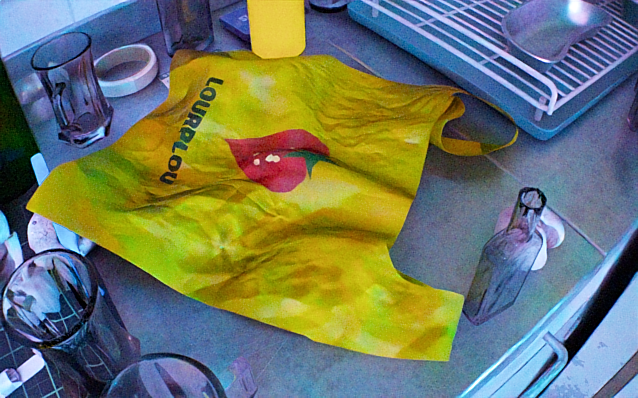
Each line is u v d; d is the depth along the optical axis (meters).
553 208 0.434
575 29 0.584
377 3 0.637
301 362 0.349
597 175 0.459
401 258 0.405
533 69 0.463
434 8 0.674
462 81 0.541
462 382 0.332
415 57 0.593
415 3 0.551
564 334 0.624
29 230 0.409
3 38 0.531
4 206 0.450
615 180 0.454
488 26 0.582
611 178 0.456
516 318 0.363
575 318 0.590
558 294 0.374
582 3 0.574
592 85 0.556
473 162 0.473
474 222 0.426
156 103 0.549
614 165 0.468
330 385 0.336
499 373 0.402
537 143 0.490
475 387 0.336
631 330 0.697
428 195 0.448
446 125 0.513
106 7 0.600
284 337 0.362
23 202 0.453
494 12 0.609
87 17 0.583
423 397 0.327
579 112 0.501
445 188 0.453
